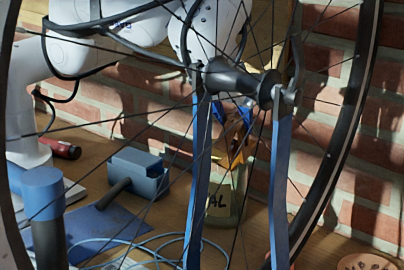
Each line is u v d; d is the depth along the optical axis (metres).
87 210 1.102
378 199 0.971
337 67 0.940
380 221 0.981
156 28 0.763
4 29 0.367
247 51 1.019
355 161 0.978
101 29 0.785
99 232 1.036
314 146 1.023
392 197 0.956
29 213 0.709
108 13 0.778
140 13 0.754
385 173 0.949
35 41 1.048
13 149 1.050
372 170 0.963
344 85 0.945
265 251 0.993
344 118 0.850
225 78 0.613
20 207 1.066
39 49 1.040
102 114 1.382
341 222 1.033
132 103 1.299
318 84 0.974
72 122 1.471
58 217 0.724
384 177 0.954
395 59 0.876
